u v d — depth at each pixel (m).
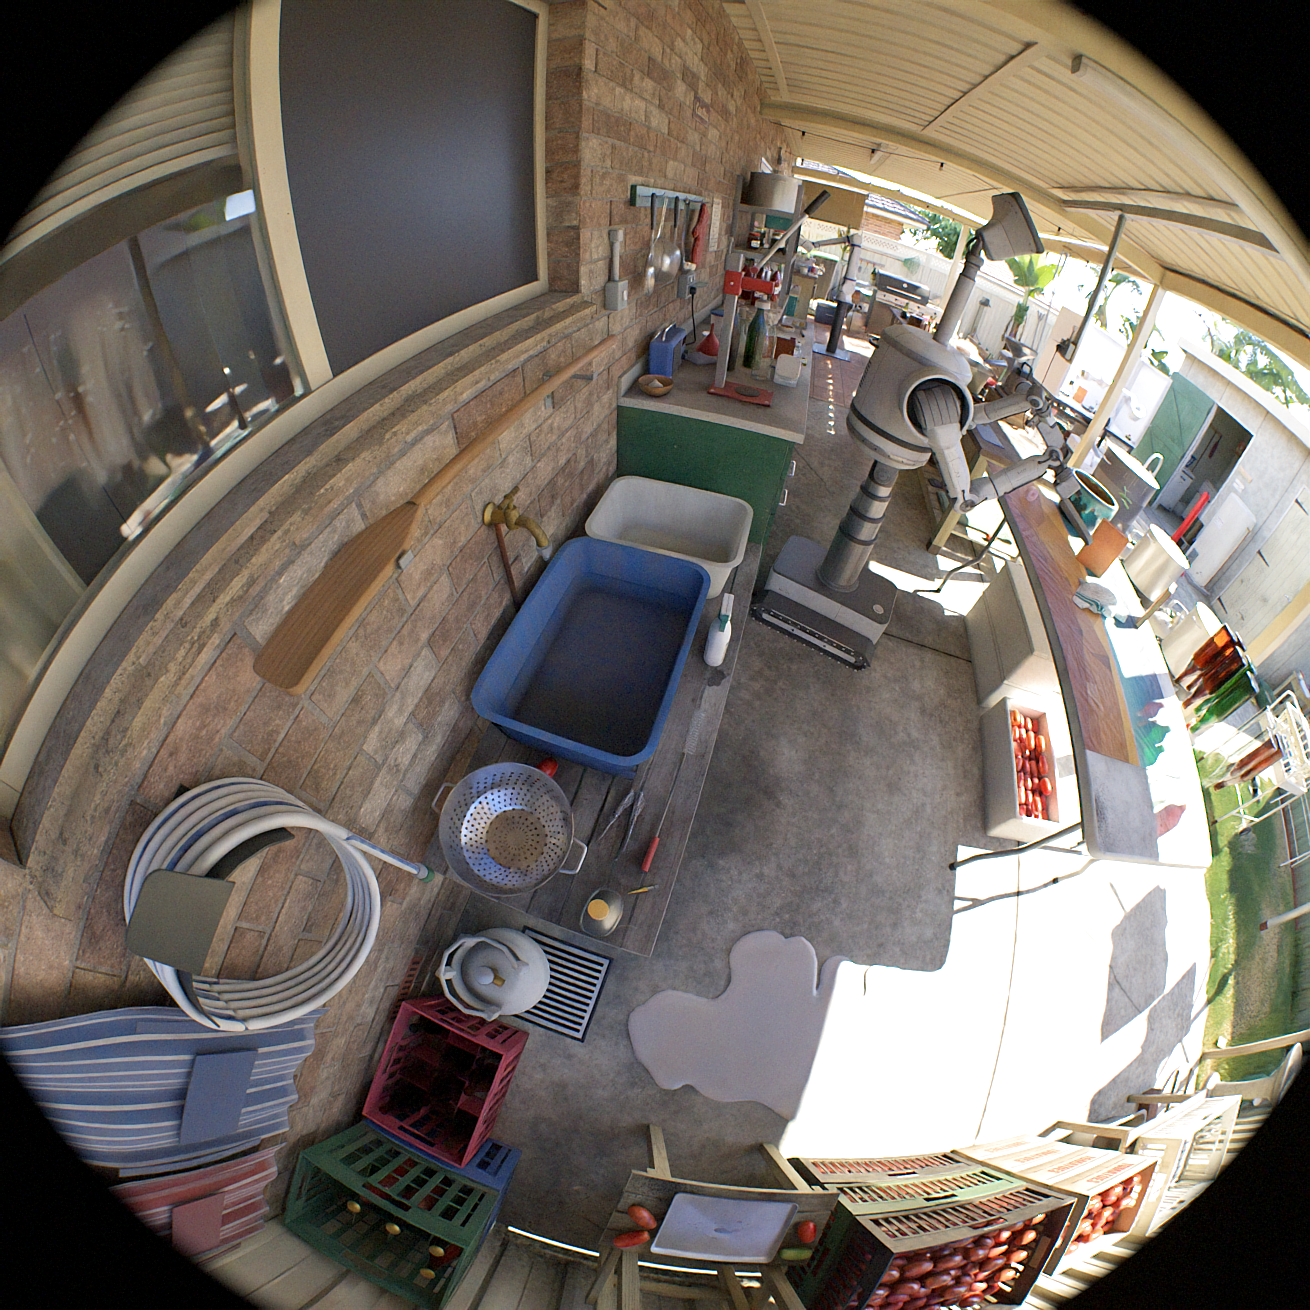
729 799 1.526
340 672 0.592
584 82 0.441
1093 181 0.789
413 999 0.877
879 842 1.437
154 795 0.281
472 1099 0.844
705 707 1.168
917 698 1.802
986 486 1.167
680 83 0.713
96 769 0.199
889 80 0.872
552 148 0.586
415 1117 0.703
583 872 0.911
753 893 1.336
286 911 0.501
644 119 0.697
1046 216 1.935
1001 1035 0.950
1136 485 2.102
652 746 0.883
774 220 3.081
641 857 0.938
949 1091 0.854
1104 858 0.680
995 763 1.525
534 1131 0.825
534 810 0.968
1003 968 1.110
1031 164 1.082
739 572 1.461
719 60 0.801
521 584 1.144
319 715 0.564
